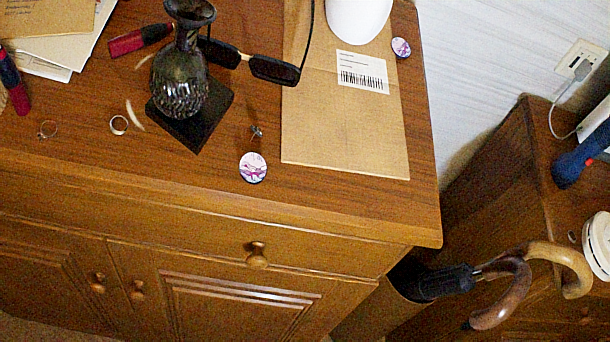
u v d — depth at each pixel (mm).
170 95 417
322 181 502
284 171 494
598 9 667
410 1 695
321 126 527
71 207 508
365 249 564
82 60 463
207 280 683
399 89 592
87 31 477
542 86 827
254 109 515
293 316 781
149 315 887
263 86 532
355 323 1165
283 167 495
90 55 472
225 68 528
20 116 430
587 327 919
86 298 799
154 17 530
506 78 818
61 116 444
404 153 545
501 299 569
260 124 509
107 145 447
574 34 715
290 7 593
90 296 808
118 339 1174
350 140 530
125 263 649
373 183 520
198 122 471
